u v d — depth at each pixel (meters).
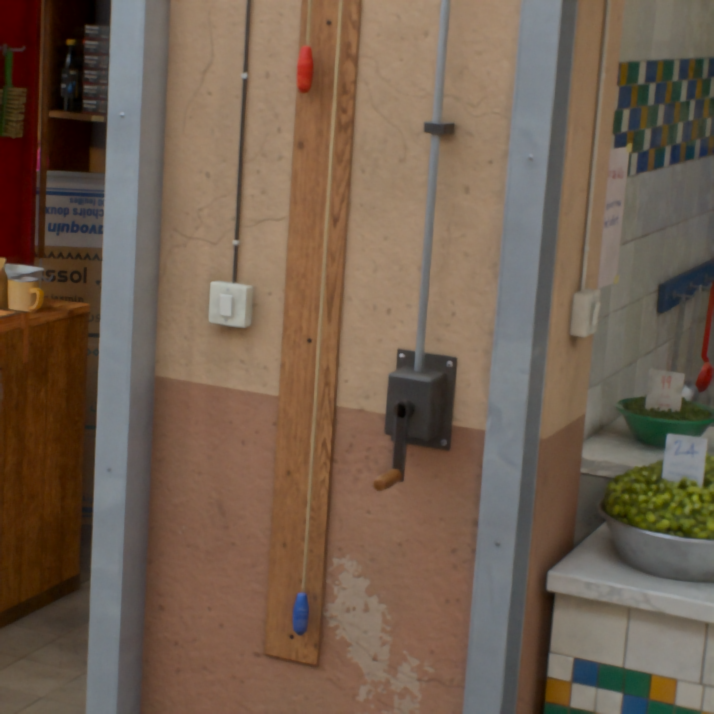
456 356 3.349
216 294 3.499
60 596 5.451
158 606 3.707
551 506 3.413
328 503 3.502
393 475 3.269
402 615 3.481
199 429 3.599
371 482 3.462
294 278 3.450
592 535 3.631
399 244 3.359
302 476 3.512
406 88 3.303
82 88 6.535
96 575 3.638
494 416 3.231
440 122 3.243
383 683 3.522
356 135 3.359
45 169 5.466
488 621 3.301
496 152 3.253
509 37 3.209
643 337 4.278
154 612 3.713
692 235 4.600
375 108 3.335
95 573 3.638
